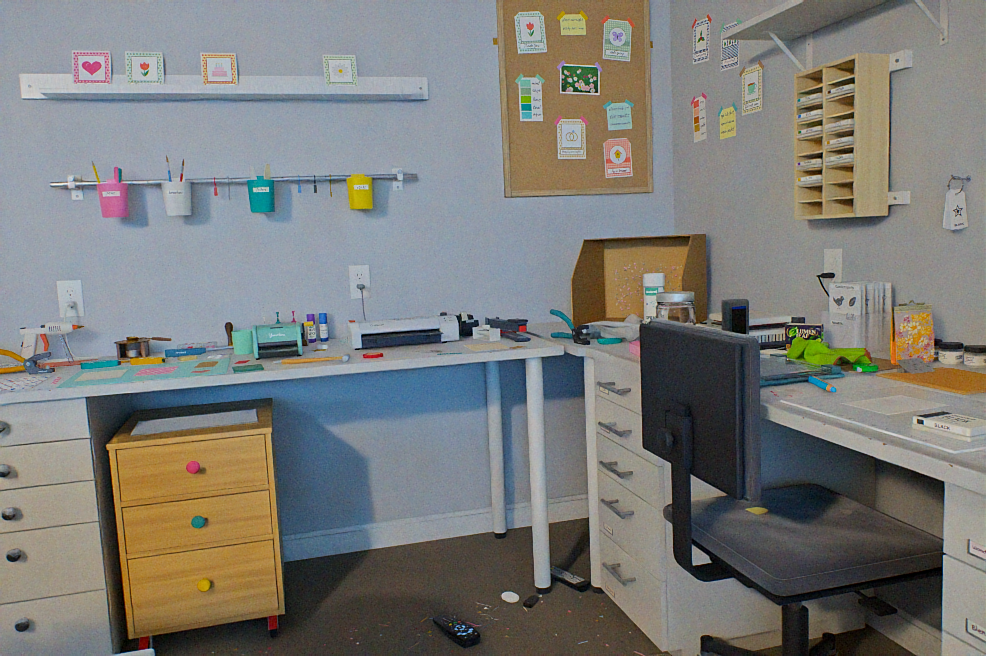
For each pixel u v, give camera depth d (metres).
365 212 2.701
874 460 2.053
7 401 1.907
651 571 1.964
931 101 1.811
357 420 2.764
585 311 2.773
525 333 2.615
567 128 2.852
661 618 1.931
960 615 1.050
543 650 2.071
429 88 2.717
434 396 2.830
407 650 2.103
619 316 2.912
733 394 1.376
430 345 2.424
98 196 2.475
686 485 1.542
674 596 1.932
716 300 2.765
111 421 2.230
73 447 1.973
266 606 2.175
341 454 2.760
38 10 2.381
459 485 2.888
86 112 2.443
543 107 2.822
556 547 2.750
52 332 2.351
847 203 2.039
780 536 1.561
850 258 2.105
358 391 2.755
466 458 2.885
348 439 2.762
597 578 2.374
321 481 2.751
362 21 2.636
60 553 1.989
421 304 2.784
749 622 1.998
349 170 2.672
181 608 2.114
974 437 1.110
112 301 2.515
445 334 2.450
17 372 2.251
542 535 2.370
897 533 1.567
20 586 1.972
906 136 1.889
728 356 1.382
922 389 1.463
